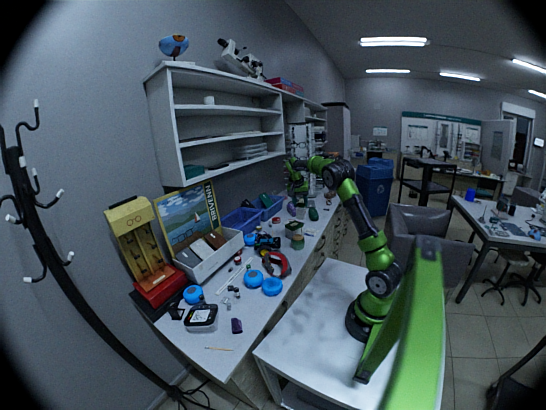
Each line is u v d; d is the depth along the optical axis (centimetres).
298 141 156.2
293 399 74.8
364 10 149.9
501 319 85.9
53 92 29.3
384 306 42.3
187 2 61.3
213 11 77.9
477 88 303.1
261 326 57.6
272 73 149.7
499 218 110.8
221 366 43.6
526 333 59.9
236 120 119.9
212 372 41.5
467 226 235.4
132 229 54.4
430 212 153.0
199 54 81.4
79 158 44.7
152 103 63.3
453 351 84.7
